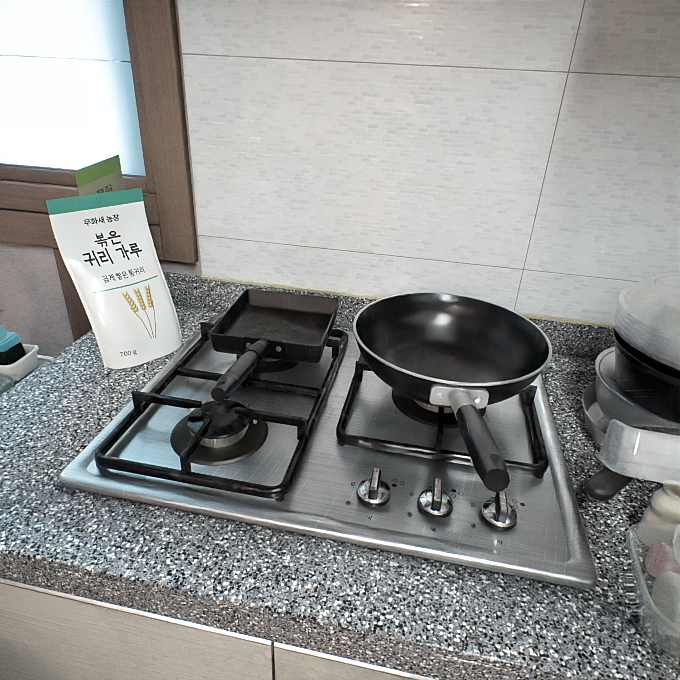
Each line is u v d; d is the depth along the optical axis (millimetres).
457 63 752
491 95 762
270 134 852
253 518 554
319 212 897
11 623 623
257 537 542
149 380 794
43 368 812
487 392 597
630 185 781
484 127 784
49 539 529
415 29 743
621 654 449
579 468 659
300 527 545
